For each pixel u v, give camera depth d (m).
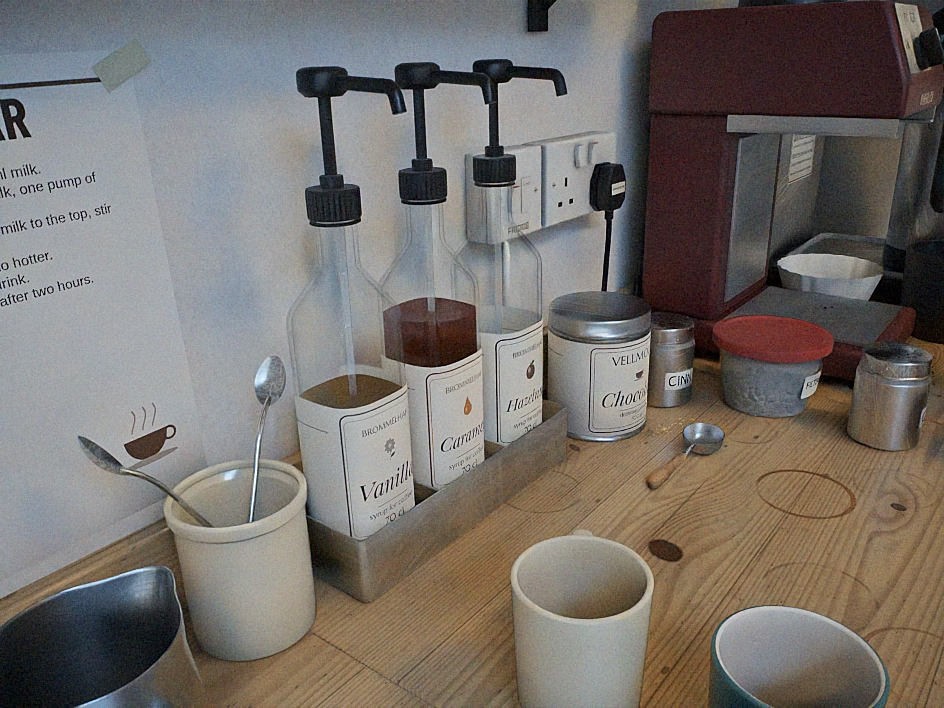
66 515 0.502
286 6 0.559
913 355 0.739
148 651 0.411
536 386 0.718
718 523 0.654
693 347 0.854
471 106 0.742
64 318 0.475
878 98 0.783
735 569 0.596
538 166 0.791
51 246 0.460
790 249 1.356
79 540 0.512
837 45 0.791
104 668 0.411
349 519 0.572
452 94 0.717
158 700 0.341
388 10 0.636
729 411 0.853
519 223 0.785
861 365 0.765
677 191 0.949
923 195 1.145
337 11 0.595
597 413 0.783
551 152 0.804
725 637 0.411
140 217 0.500
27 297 0.456
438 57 0.693
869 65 0.779
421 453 0.636
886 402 0.745
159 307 0.524
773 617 0.421
